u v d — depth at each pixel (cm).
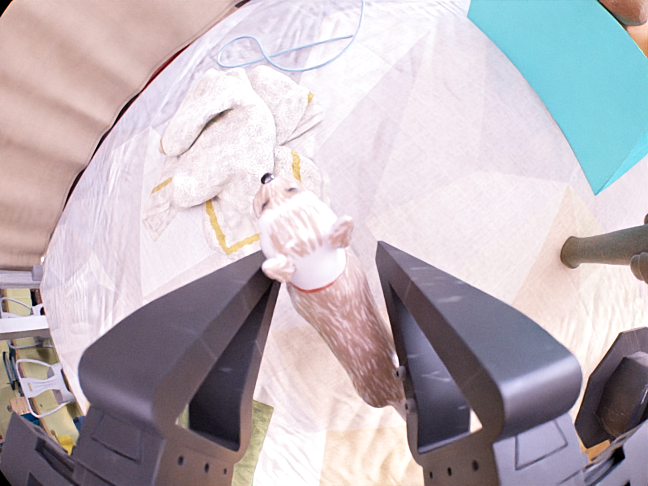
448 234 26.3
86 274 37.5
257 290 7.0
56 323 40.7
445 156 26.9
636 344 17.7
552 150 24.2
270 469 27.5
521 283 24.2
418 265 7.2
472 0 23.4
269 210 6.5
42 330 107.2
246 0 152.1
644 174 19.7
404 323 7.4
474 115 26.6
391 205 27.7
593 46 11.3
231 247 28.2
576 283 22.4
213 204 30.1
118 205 36.3
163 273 32.8
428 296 5.4
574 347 21.6
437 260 26.3
